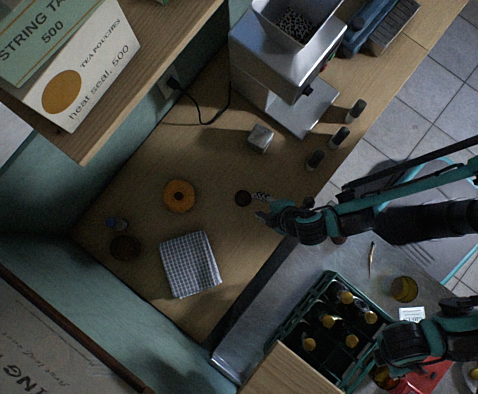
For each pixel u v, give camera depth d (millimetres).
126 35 534
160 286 1212
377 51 1245
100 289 1026
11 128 706
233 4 1150
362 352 1159
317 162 1239
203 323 1200
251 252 1219
